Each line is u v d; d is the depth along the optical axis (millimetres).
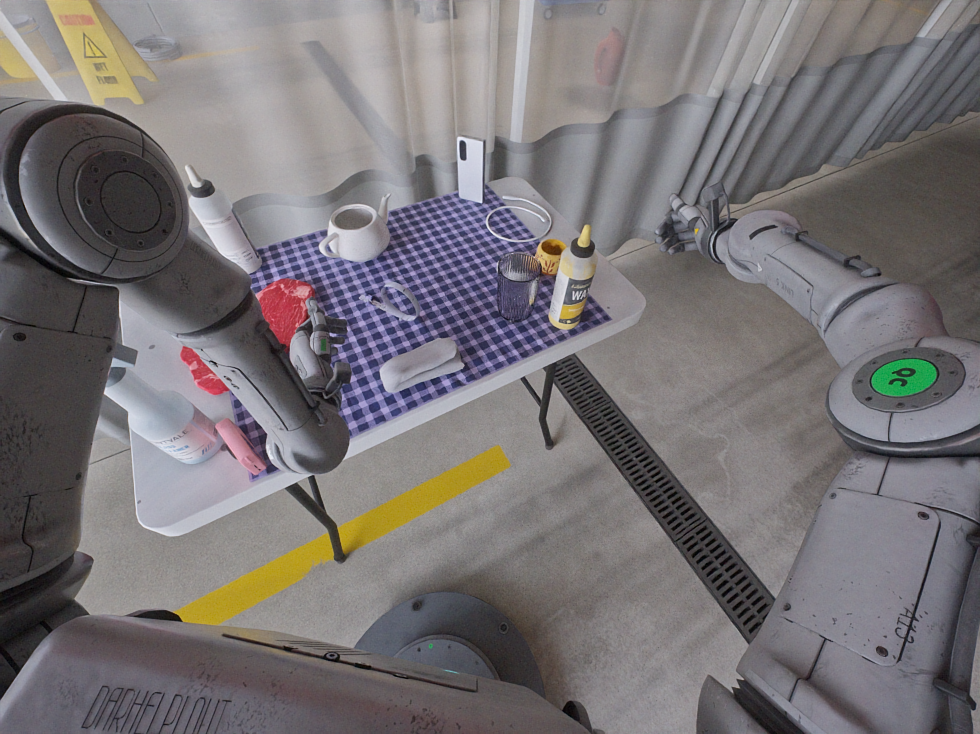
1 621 207
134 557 1213
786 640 223
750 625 1180
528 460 1435
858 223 2318
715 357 1730
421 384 730
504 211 1028
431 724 171
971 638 189
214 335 322
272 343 367
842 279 365
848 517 242
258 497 642
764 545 1306
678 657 1129
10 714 166
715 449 1489
